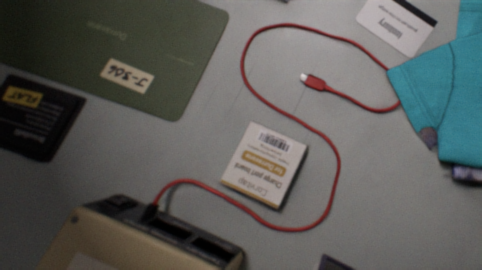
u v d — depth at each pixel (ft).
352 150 1.264
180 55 1.325
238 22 1.357
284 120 1.285
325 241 1.208
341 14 1.365
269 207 1.228
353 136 1.274
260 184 1.196
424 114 1.268
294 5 1.372
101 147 1.268
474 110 1.217
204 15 1.356
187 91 1.299
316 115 1.288
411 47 1.334
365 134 1.275
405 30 1.347
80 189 1.242
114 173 1.251
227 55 1.332
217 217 1.223
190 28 1.346
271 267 1.194
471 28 1.322
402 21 1.354
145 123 1.283
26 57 1.323
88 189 1.242
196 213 1.225
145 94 1.297
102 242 1.022
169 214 1.203
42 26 1.345
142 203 1.205
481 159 1.161
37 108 1.279
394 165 1.255
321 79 1.298
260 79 1.314
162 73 1.312
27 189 1.243
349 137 1.273
